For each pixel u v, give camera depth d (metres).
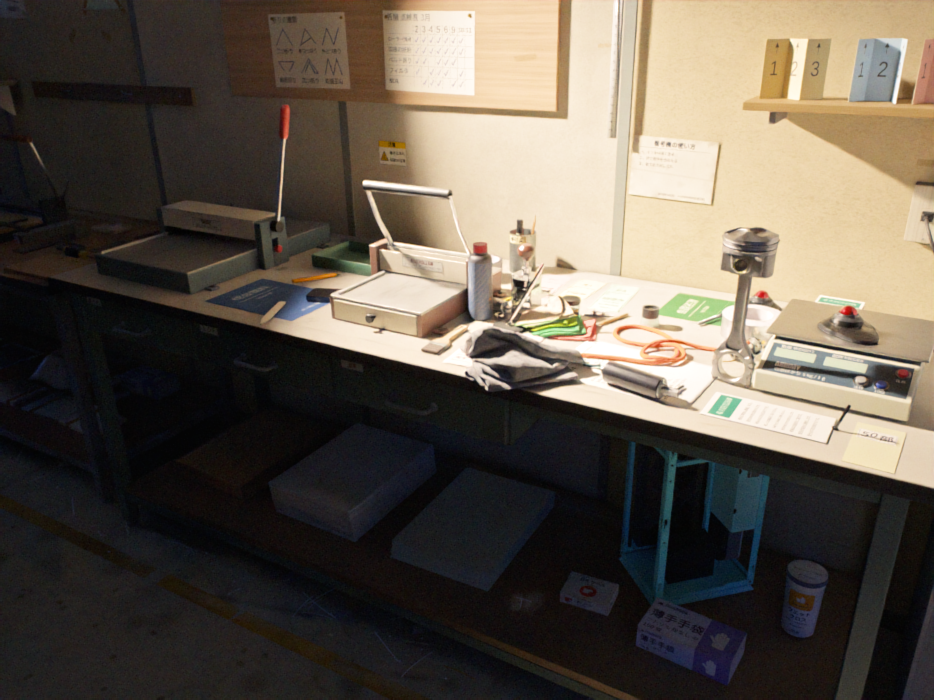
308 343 1.791
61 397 3.123
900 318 1.583
